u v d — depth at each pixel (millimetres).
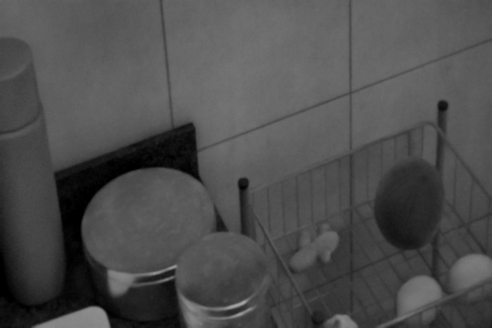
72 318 1619
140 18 1693
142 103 1758
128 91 1739
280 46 1815
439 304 1667
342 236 2045
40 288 1652
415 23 1904
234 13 1755
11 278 1653
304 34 1824
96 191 1769
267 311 1493
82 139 1743
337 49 1863
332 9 1825
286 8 1789
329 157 1954
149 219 1656
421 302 1729
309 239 1874
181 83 1770
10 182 1563
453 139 2052
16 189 1568
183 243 1623
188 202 1678
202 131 1825
